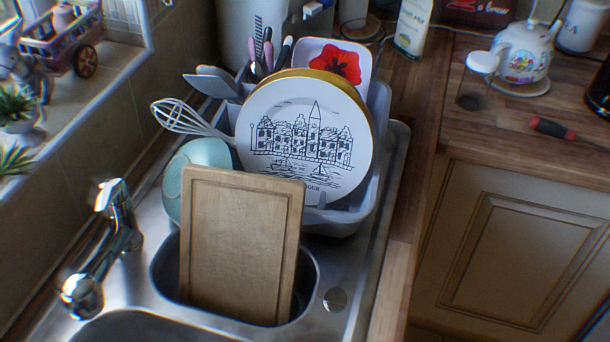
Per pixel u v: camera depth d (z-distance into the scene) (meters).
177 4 1.068
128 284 0.843
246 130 0.922
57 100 0.871
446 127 1.170
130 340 0.861
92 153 0.895
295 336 0.788
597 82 1.207
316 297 0.839
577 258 1.292
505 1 1.460
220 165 0.862
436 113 1.207
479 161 1.134
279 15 1.088
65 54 0.857
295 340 0.783
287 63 1.278
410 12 1.311
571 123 1.200
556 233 1.248
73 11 0.946
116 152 0.970
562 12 1.524
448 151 1.141
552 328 1.493
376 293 0.845
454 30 1.495
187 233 0.851
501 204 1.245
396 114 1.198
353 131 0.885
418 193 1.015
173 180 0.892
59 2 0.983
